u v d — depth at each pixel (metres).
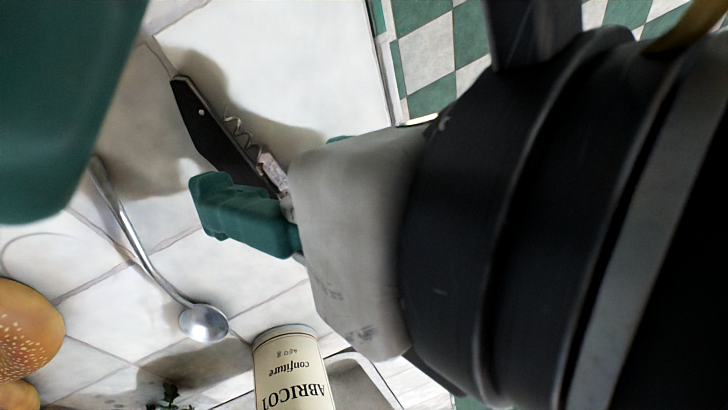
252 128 0.157
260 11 0.126
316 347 0.283
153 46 0.126
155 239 0.188
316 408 0.228
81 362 0.248
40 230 0.166
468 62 1.028
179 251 0.198
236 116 0.152
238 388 0.347
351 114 0.165
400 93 1.042
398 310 0.055
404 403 0.541
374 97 0.162
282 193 0.173
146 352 0.261
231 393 0.351
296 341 0.271
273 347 0.267
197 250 0.201
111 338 0.238
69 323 0.217
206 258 0.208
